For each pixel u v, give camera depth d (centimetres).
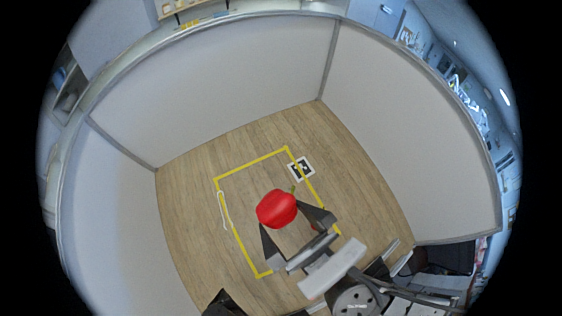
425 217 36.7
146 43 49.6
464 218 15.1
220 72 42.9
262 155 66.0
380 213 52.4
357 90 54.8
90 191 14.0
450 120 19.6
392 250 40.8
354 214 53.1
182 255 42.8
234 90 53.1
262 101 66.5
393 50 28.2
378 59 36.2
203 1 43.0
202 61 35.5
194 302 31.6
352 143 69.7
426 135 31.2
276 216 24.0
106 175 24.1
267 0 70.6
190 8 49.4
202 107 51.4
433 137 28.4
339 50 50.3
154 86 31.3
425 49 230.8
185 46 27.7
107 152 26.8
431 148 30.4
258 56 44.5
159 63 26.5
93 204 13.9
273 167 63.3
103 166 23.3
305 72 61.8
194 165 63.2
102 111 20.0
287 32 39.5
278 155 66.1
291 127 73.7
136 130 37.6
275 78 57.8
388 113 44.9
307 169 62.9
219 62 39.3
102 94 15.9
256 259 45.3
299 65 56.5
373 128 56.3
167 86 34.8
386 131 49.6
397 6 45.9
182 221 50.3
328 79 68.7
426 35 156.2
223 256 45.0
